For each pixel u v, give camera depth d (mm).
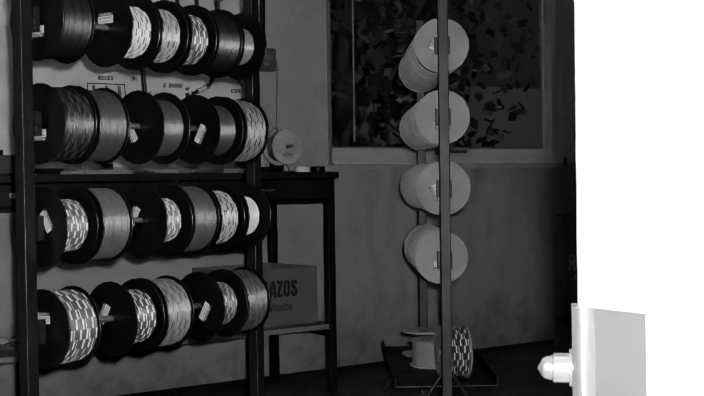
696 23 565
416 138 3102
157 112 2219
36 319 2031
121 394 4053
